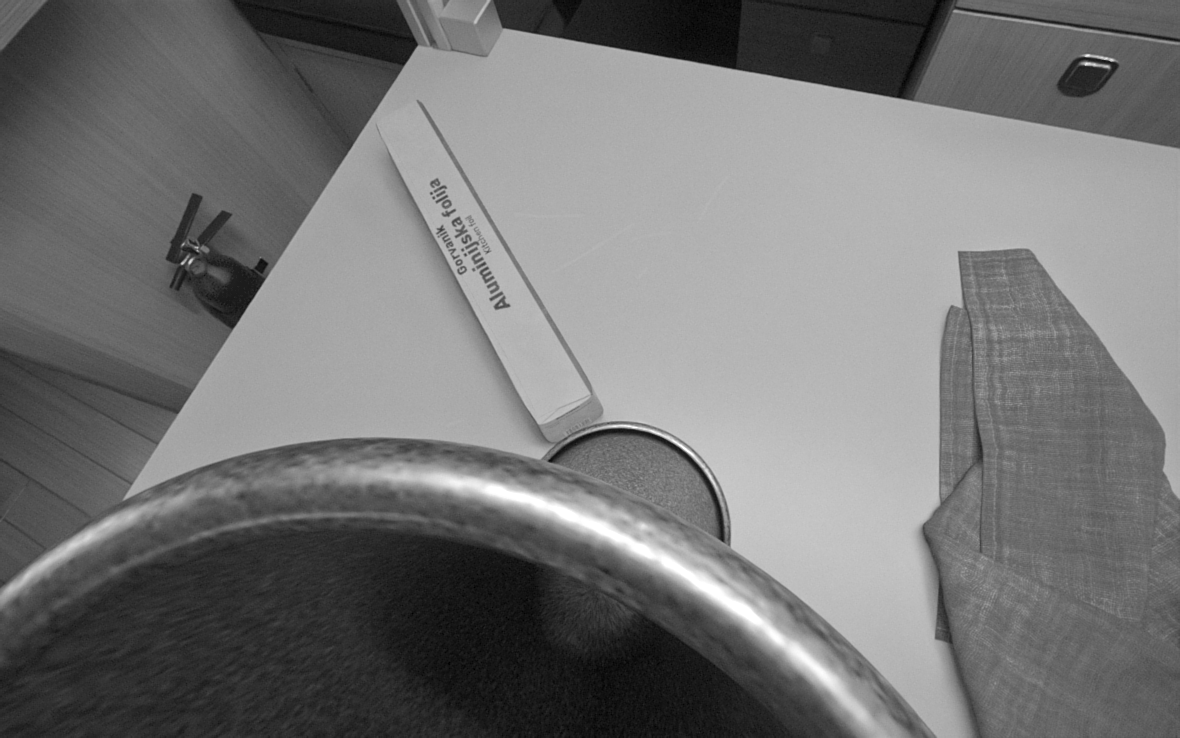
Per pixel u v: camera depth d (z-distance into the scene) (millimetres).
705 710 53
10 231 745
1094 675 300
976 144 430
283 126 1039
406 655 53
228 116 944
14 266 761
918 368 380
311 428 444
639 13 1064
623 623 81
